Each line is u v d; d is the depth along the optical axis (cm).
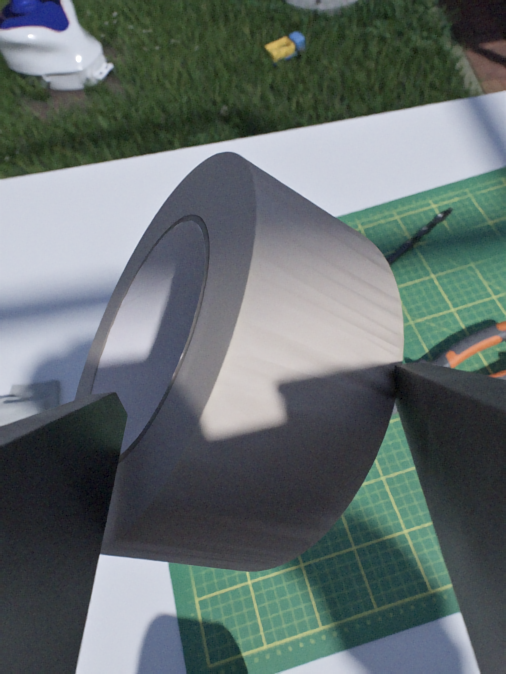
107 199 67.8
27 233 66.2
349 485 11.1
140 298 17.6
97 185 69.4
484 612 7.2
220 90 197.6
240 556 11.7
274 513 10.7
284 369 9.6
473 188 61.1
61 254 63.6
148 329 18.1
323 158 67.0
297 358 9.8
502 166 62.7
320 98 198.7
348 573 41.6
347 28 208.8
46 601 7.6
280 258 10.0
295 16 224.7
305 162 67.1
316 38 215.9
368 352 10.9
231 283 9.9
